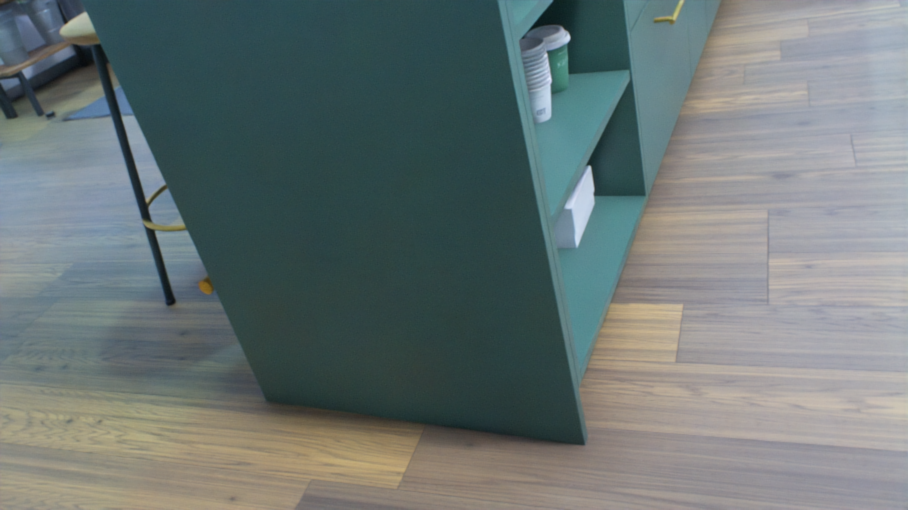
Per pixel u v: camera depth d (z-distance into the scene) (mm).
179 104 1146
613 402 1274
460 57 922
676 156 1903
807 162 1738
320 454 1339
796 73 2126
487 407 1252
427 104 976
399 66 962
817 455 1096
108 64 4328
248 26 1018
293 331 1341
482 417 1271
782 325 1328
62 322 1959
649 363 1329
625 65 1423
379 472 1271
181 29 1065
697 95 2161
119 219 2427
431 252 1113
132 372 1692
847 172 1666
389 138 1029
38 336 1929
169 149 1209
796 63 2179
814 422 1145
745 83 2151
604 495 1127
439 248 1103
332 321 1285
